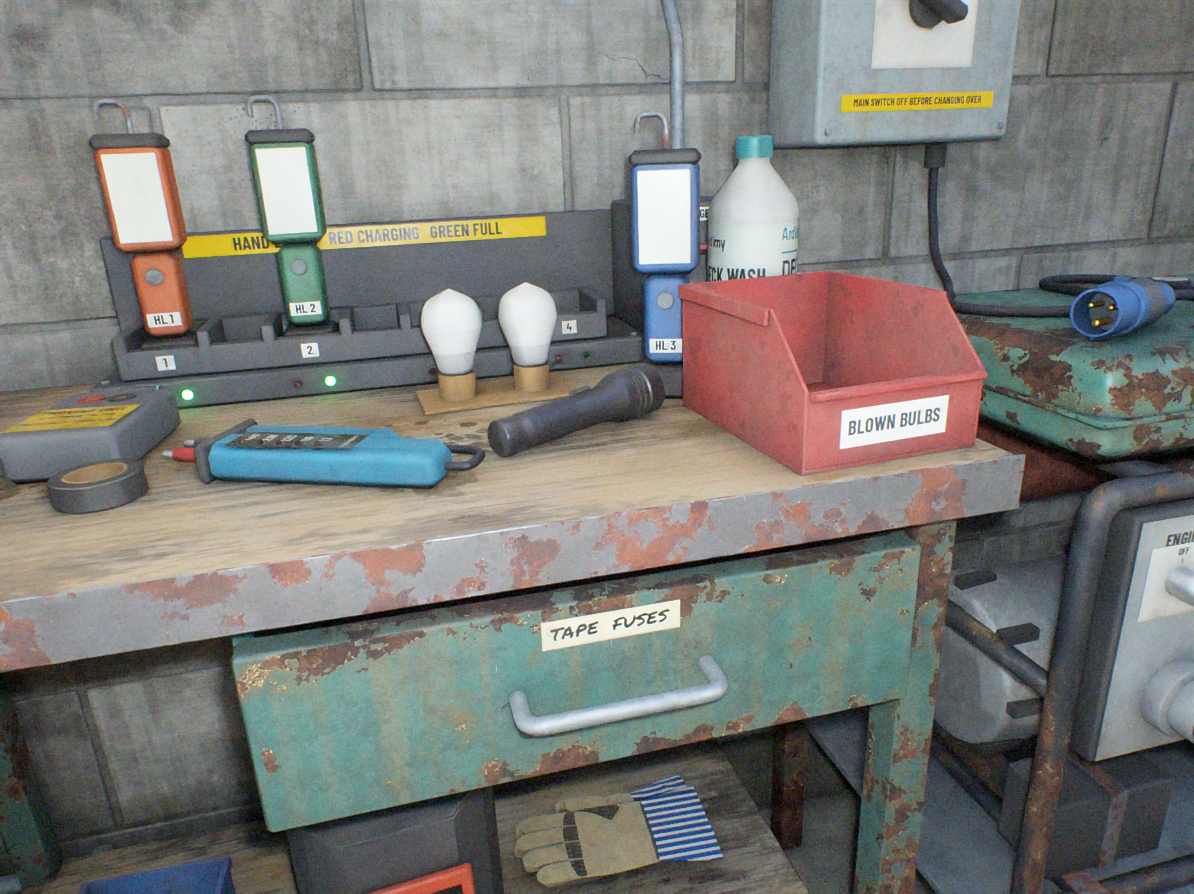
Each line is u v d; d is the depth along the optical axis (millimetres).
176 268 804
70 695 1046
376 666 532
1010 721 906
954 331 614
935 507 588
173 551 498
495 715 567
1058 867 852
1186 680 717
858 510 571
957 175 1129
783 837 1323
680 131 948
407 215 966
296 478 589
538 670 564
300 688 523
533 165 984
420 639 534
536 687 568
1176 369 678
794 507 557
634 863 1013
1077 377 689
